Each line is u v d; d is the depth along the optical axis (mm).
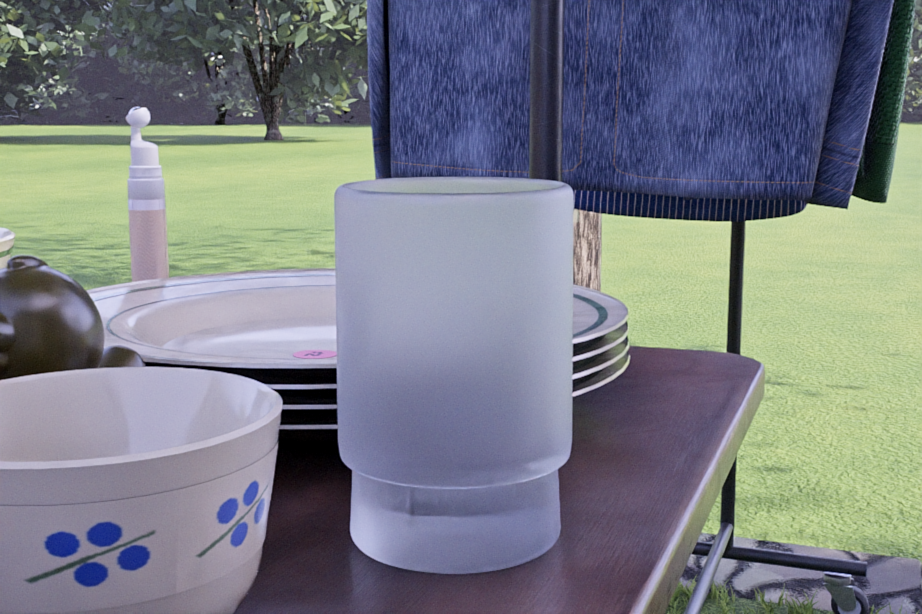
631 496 402
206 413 310
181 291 592
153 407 314
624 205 1543
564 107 1104
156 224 638
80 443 311
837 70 1010
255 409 296
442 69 1102
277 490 409
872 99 999
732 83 1017
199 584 255
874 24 987
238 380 303
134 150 632
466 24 1085
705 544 2072
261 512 272
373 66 1112
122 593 245
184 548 249
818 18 981
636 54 1089
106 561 241
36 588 241
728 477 2033
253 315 592
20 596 242
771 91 1001
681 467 434
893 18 1068
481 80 1083
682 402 526
